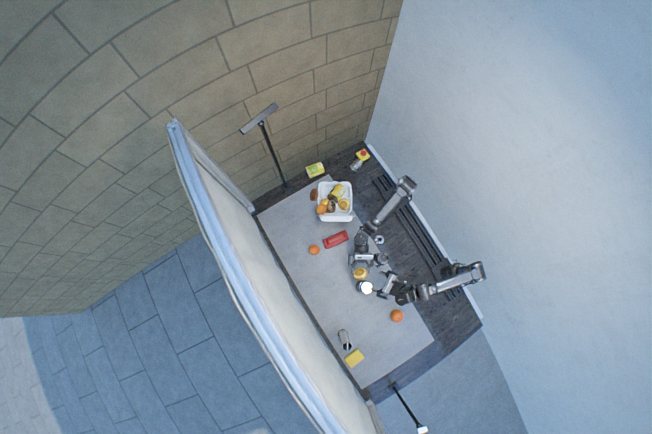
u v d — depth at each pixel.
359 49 1.144
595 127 0.484
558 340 1.000
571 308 0.859
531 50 0.558
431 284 0.950
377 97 1.704
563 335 0.951
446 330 1.286
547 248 0.925
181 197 1.515
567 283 0.853
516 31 0.562
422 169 1.712
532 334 1.237
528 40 0.544
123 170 0.989
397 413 1.767
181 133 0.614
